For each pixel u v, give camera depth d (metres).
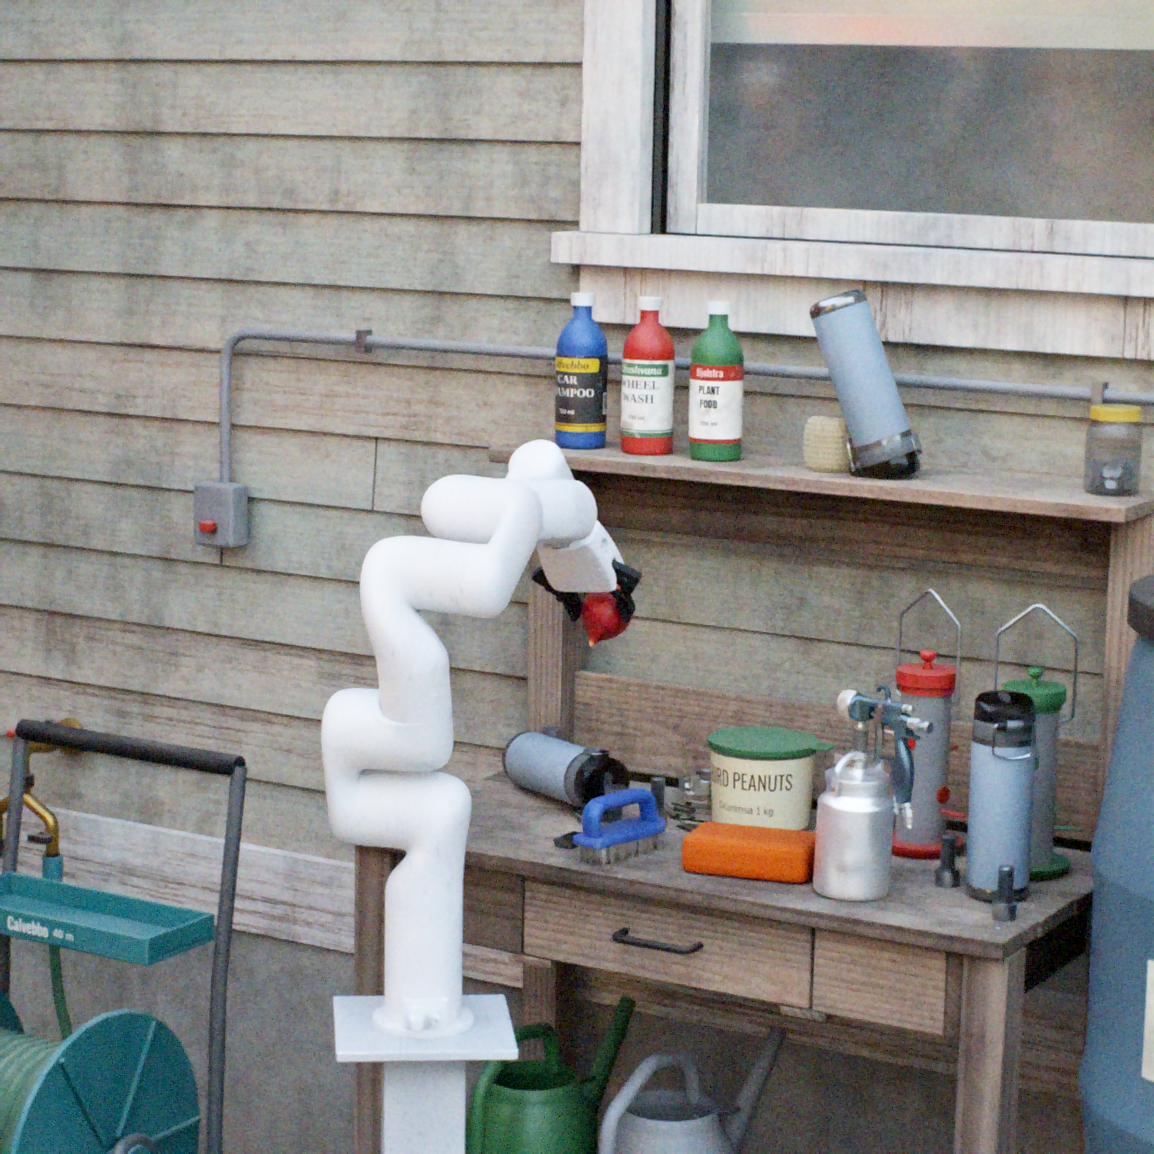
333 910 4.601
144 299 4.659
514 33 4.230
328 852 4.612
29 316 4.785
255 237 4.526
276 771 4.643
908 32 4.050
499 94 4.260
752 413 4.118
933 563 3.997
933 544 3.920
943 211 4.456
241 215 4.538
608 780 3.906
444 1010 3.464
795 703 4.063
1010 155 4.387
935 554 3.921
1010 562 3.865
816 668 4.120
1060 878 3.686
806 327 4.025
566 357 4.065
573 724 4.259
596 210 4.168
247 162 4.515
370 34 4.360
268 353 4.536
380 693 3.386
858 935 3.496
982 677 3.991
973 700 3.999
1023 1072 4.013
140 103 4.606
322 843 4.617
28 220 4.764
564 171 4.222
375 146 4.390
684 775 4.024
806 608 4.112
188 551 4.675
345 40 4.384
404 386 4.420
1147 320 3.767
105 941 3.867
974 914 3.516
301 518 4.557
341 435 4.497
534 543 3.422
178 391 4.644
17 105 4.738
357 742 3.391
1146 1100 3.261
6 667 4.915
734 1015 4.243
